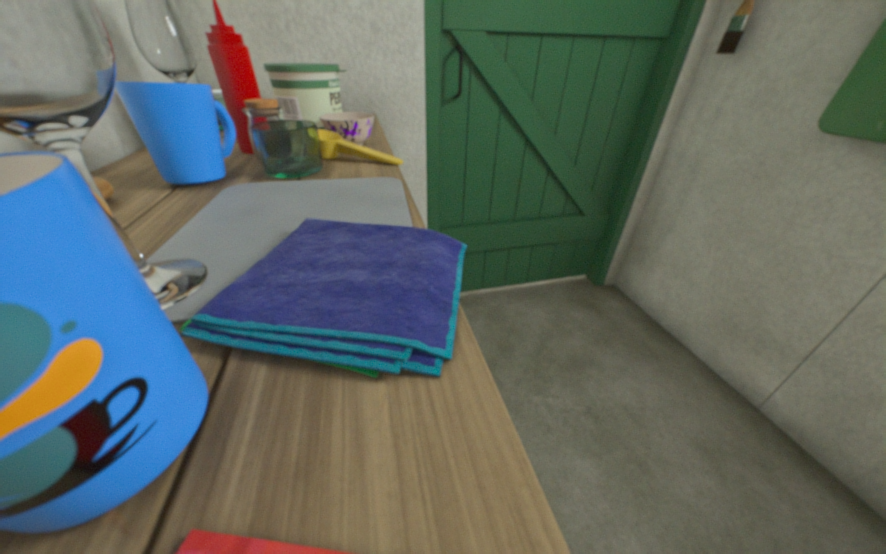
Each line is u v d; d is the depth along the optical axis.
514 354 1.254
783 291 0.963
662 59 1.139
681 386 1.142
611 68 1.135
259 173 0.459
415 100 0.971
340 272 0.227
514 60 1.047
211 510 0.120
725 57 1.038
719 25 1.044
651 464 0.920
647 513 0.820
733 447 0.964
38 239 0.081
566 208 1.417
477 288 1.548
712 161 1.114
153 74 0.647
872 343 0.799
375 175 0.457
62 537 0.113
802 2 0.849
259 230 0.305
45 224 0.082
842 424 0.871
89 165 0.469
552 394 1.107
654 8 1.041
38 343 0.083
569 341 1.315
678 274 1.291
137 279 0.115
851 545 0.772
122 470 0.111
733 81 1.024
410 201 0.378
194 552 0.108
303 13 0.804
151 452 0.118
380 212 0.344
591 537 0.778
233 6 0.768
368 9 0.830
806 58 0.854
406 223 0.322
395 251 0.253
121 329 0.103
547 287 1.623
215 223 0.316
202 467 0.132
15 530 0.105
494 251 1.452
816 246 0.879
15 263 0.077
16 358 0.080
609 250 1.518
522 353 1.258
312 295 0.206
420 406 0.157
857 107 0.719
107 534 0.114
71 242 0.089
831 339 0.872
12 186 0.113
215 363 0.178
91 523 0.117
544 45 1.044
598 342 1.313
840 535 0.788
